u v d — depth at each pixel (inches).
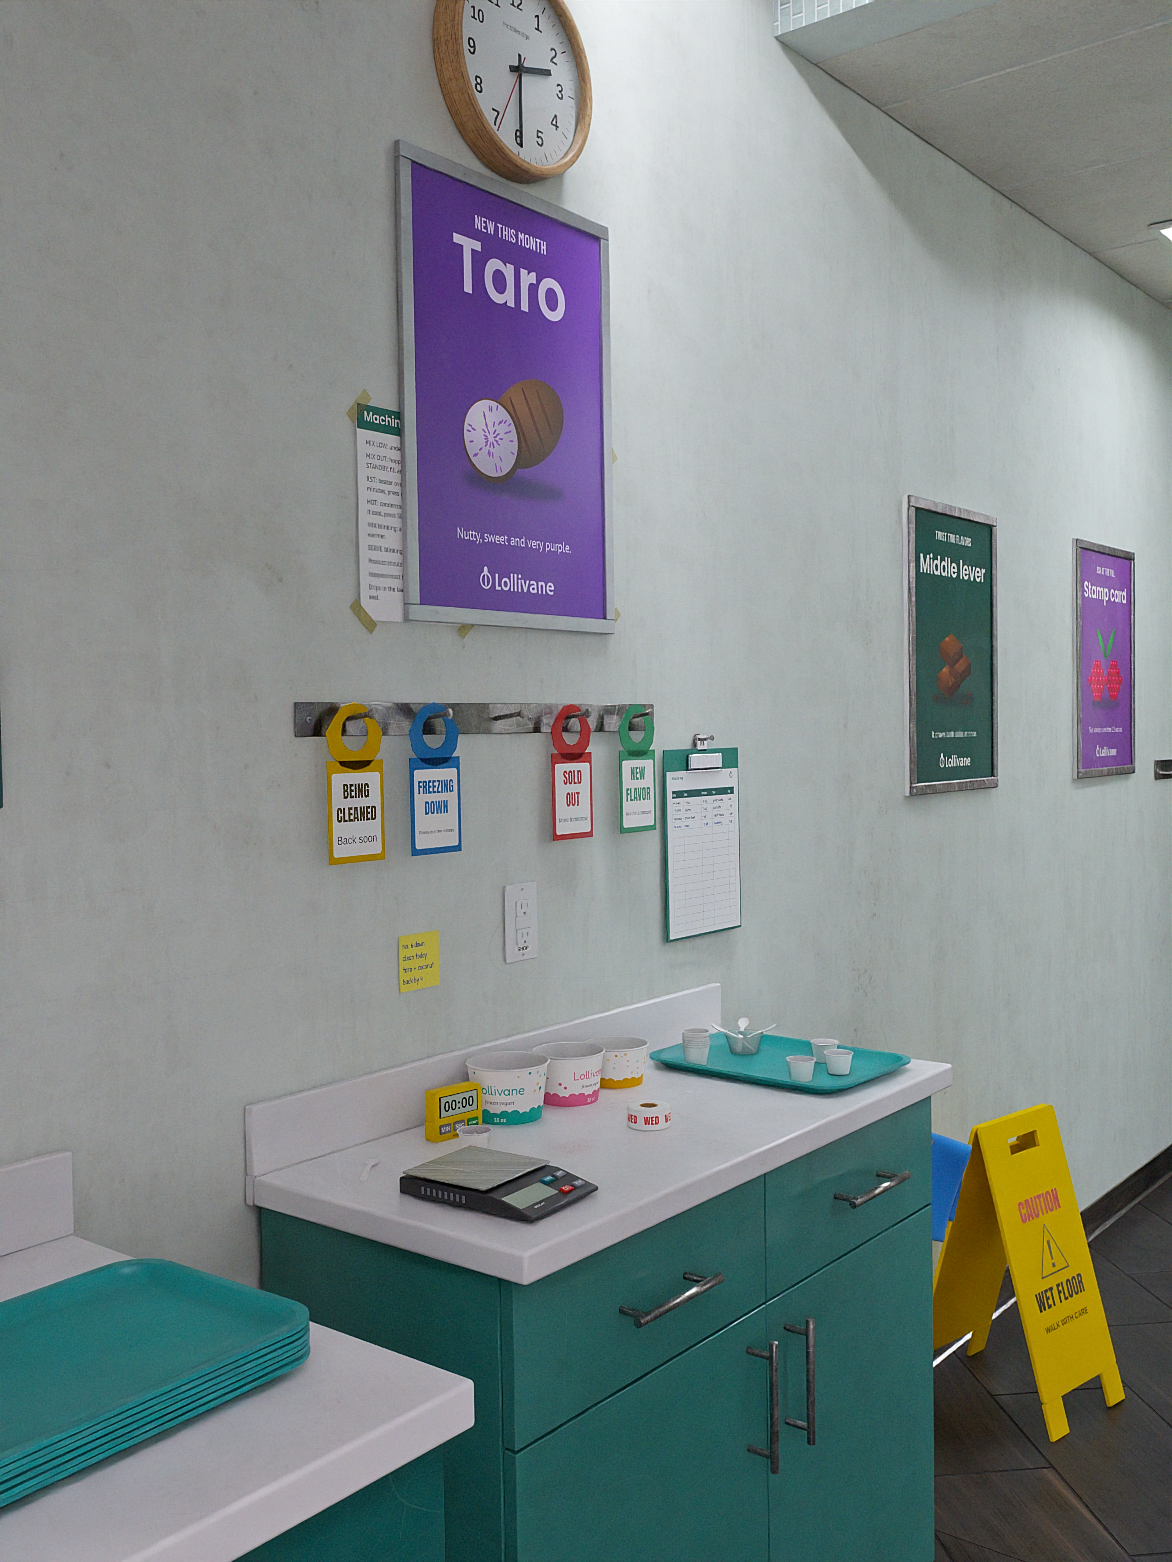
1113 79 113.59
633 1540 66.37
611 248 91.12
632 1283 66.11
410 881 77.98
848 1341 82.18
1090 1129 159.65
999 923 139.59
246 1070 69.57
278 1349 46.47
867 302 117.51
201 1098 67.56
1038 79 113.39
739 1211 73.10
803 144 109.35
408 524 76.77
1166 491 178.08
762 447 105.27
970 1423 117.58
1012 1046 142.38
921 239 125.00
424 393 77.91
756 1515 74.67
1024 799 144.10
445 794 78.23
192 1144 67.19
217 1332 48.27
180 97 66.09
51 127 61.10
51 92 61.08
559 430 86.76
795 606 109.14
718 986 100.13
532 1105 77.91
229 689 68.56
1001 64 110.70
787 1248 76.82
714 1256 71.37
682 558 97.53
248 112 69.07
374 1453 43.74
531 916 85.30
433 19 78.46
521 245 83.91
